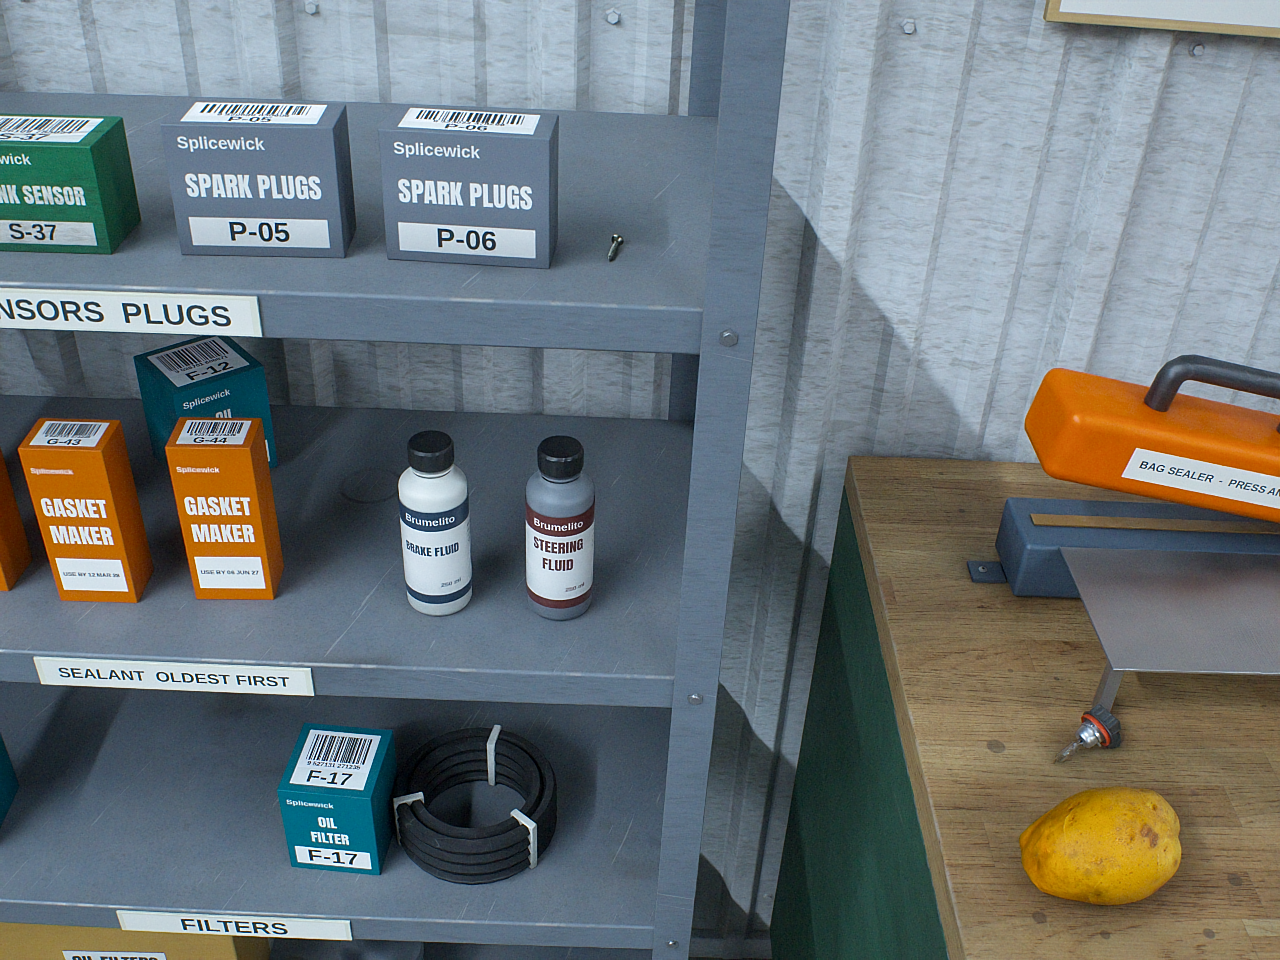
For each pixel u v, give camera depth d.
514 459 1.227
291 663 0.976
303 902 1.169
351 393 1.321
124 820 1.236
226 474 0.962
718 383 0.828
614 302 0.802
